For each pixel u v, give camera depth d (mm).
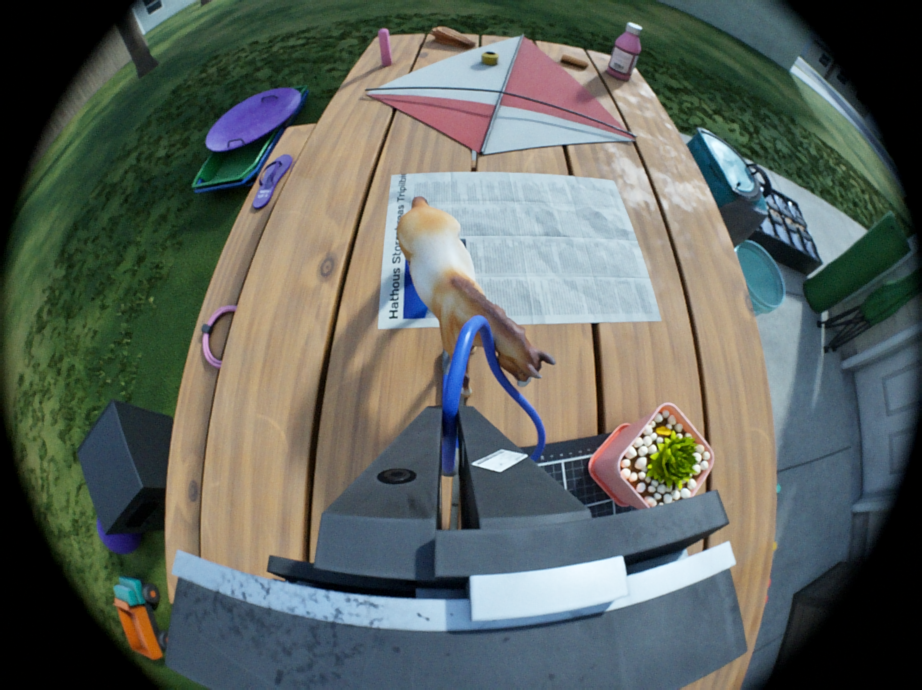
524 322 362
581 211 425
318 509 286
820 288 1151
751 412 325
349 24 2379
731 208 607
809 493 888
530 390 336
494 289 376
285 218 414
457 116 496
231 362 337
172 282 1217
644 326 365
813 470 927
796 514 860
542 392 335
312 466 312
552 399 332
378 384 335
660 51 2443
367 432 317
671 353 353
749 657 188
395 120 496
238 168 1427
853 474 879
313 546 271
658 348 355
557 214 420
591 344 355
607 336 359
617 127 488
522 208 422
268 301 366
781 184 1671
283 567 53
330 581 53
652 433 248
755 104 2263
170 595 422
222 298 702
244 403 321
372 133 482
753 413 324
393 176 441
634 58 542
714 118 1903
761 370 346
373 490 58
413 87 507
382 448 311
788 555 789
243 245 759
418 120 495
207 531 263
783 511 875
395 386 334
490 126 479
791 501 887
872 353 873
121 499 565
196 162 1551
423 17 2399
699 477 226
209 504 276
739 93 2312
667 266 398
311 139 481
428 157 457
